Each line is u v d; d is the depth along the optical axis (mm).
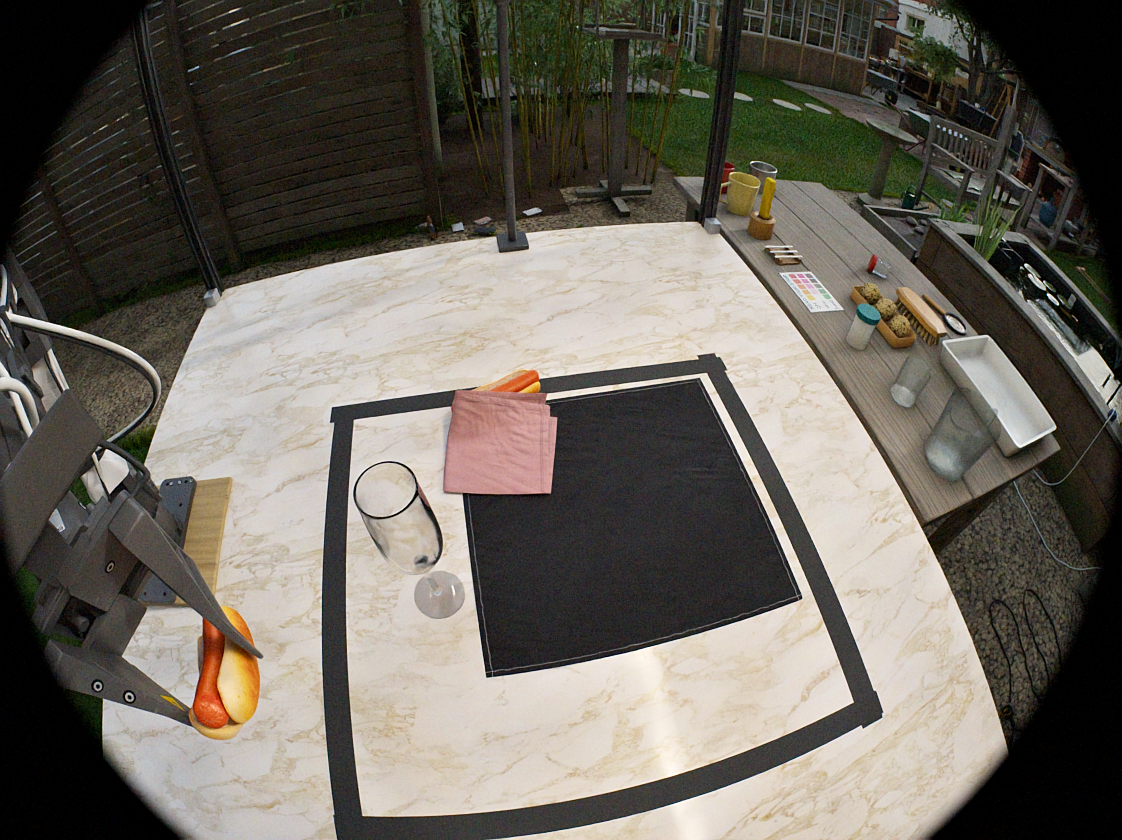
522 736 425
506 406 680
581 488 625
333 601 517
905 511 580
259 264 2667
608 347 798
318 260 2632
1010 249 2098
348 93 2100
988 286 1821
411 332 827
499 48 704
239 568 533
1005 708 923
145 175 1994
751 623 499
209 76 1841
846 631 479
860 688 429
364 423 696
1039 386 1567
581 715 440
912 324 993
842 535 565
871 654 454
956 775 319
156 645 442
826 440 669
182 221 781
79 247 2088
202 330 859
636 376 754
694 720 430
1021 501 1484
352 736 412
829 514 587
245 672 210
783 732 410
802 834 324
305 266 2598
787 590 522
